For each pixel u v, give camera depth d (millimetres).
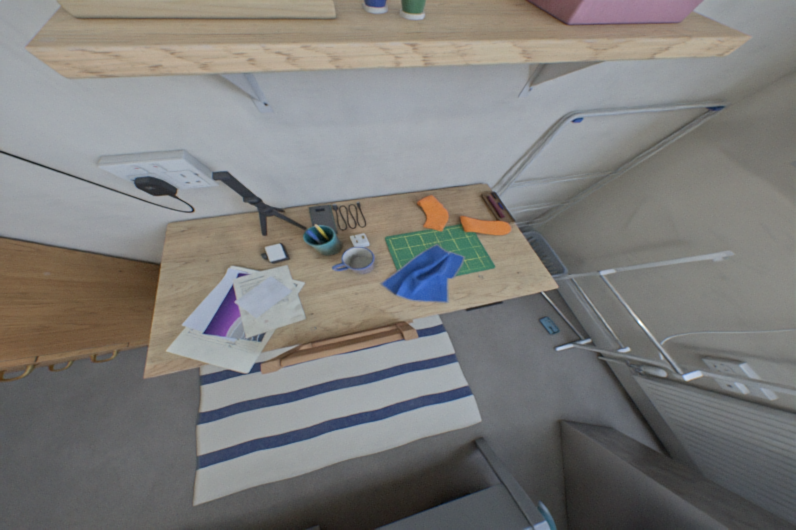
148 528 786
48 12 206
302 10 167
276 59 160
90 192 432
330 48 160
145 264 792
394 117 401
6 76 243
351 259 542
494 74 358
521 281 559
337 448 914
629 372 1049
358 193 639
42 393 942
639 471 697
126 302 697
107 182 416
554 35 190
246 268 529
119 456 867
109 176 403
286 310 488
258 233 575
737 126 584
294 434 929
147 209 518
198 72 159
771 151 549
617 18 207
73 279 591
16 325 479
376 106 372
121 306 681
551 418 1017
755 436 678
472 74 350
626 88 446
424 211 637
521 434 982
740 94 541
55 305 545
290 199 598
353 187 602
